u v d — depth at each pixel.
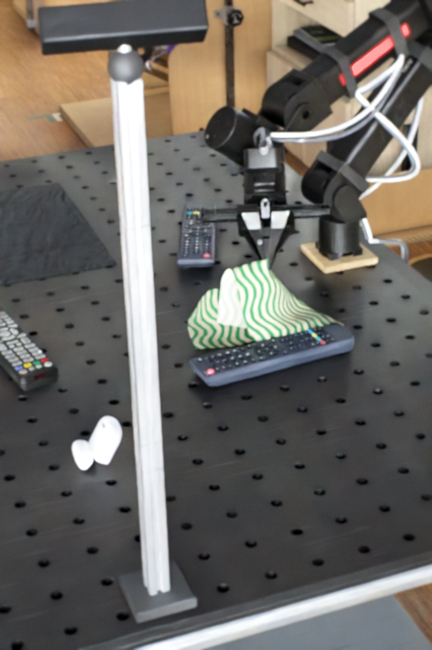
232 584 1.185
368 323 1.638
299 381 1.512
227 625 1.193
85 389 1.507
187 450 1.386
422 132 3.713
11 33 5.655
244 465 1.358
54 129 4.487
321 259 1.790
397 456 1.366
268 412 1.452
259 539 1.244
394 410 1.449
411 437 1.399
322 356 1.549
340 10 3.490
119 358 1.572
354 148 1.720
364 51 1.653
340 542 1.237
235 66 4.158
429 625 2.162
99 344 1.605
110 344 1.604
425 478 1.329
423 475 1.334
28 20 5.608
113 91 0.932
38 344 1.609
